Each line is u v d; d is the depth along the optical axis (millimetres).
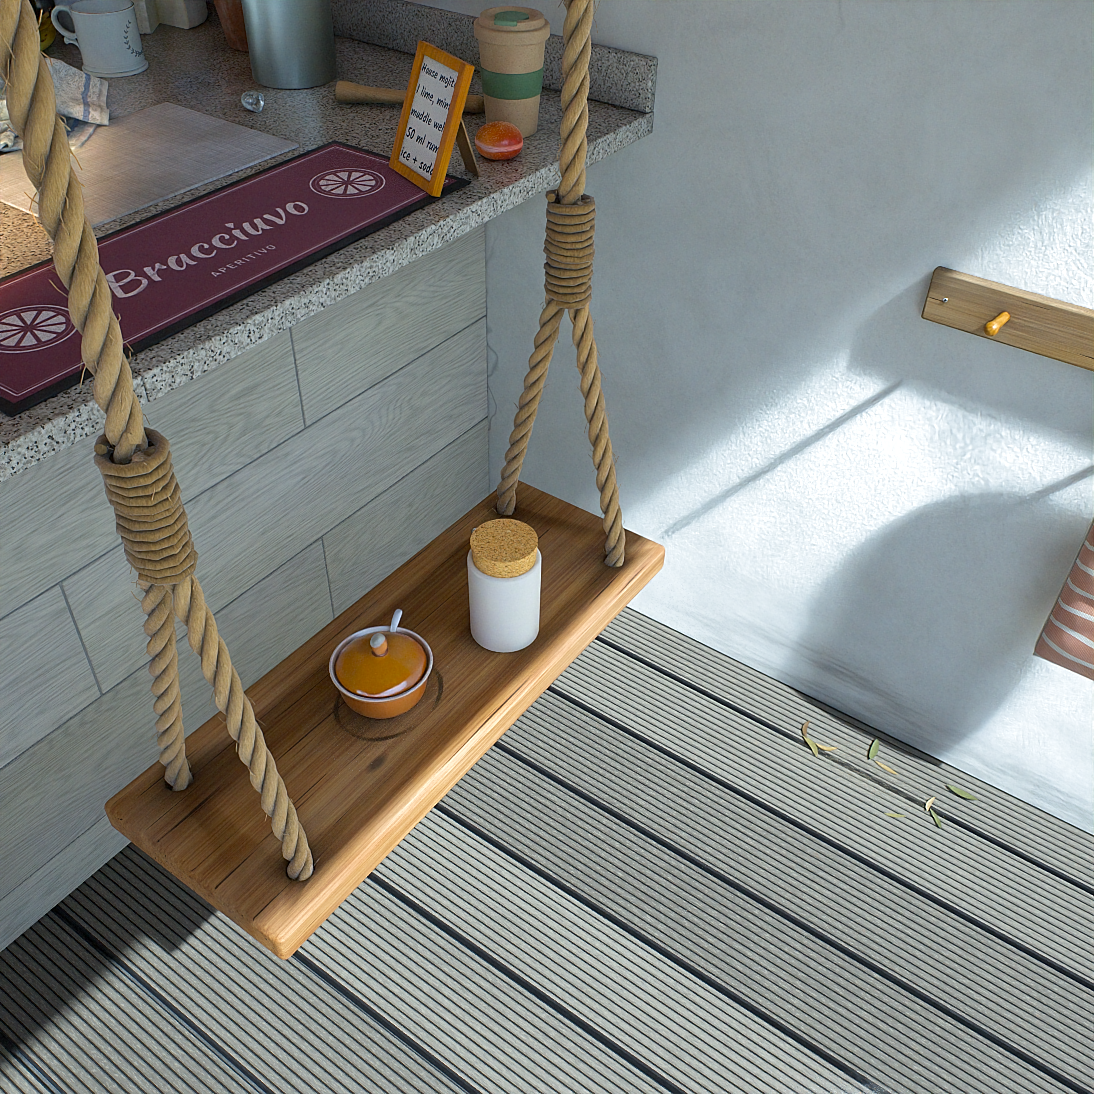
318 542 1729
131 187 1229
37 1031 1419
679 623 2005
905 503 1572
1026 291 1302
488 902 1577
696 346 1644
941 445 1487
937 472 1513
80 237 582
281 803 856
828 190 1388
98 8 1548
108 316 617
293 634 1772
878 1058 1417
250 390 1468
